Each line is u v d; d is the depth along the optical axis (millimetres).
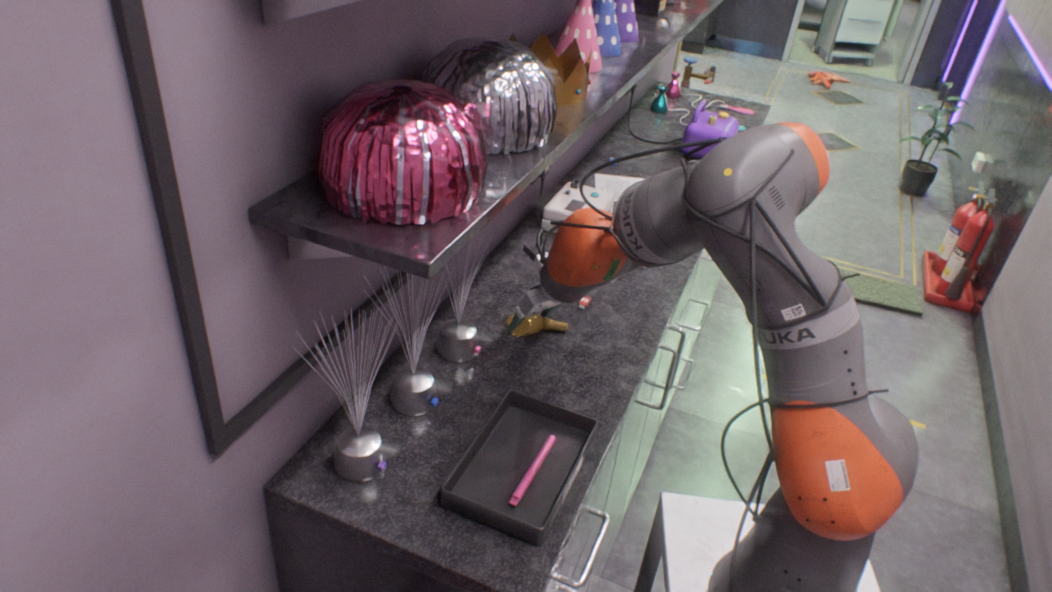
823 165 956
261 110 904
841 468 948
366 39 1063
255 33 857
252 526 1155
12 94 619
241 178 905
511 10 1498
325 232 897
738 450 2578
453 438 1266
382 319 1363
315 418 1240
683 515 1408
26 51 619
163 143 762
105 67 691
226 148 867
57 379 742
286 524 1174
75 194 701
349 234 897
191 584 1051
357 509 1127
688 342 2560
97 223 733
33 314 696
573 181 1971
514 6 1506
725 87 6000
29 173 652
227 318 957
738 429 2666
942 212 4357
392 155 881
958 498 2478
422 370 1320
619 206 1143
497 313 1581
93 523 843
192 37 775
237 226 924
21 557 764
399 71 1171
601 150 2369
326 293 1160
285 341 1093
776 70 6533
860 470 949
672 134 2539
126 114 727
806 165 930
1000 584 2205
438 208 921
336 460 1170
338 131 897
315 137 1019
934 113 4242
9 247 655
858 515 954
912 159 4557
